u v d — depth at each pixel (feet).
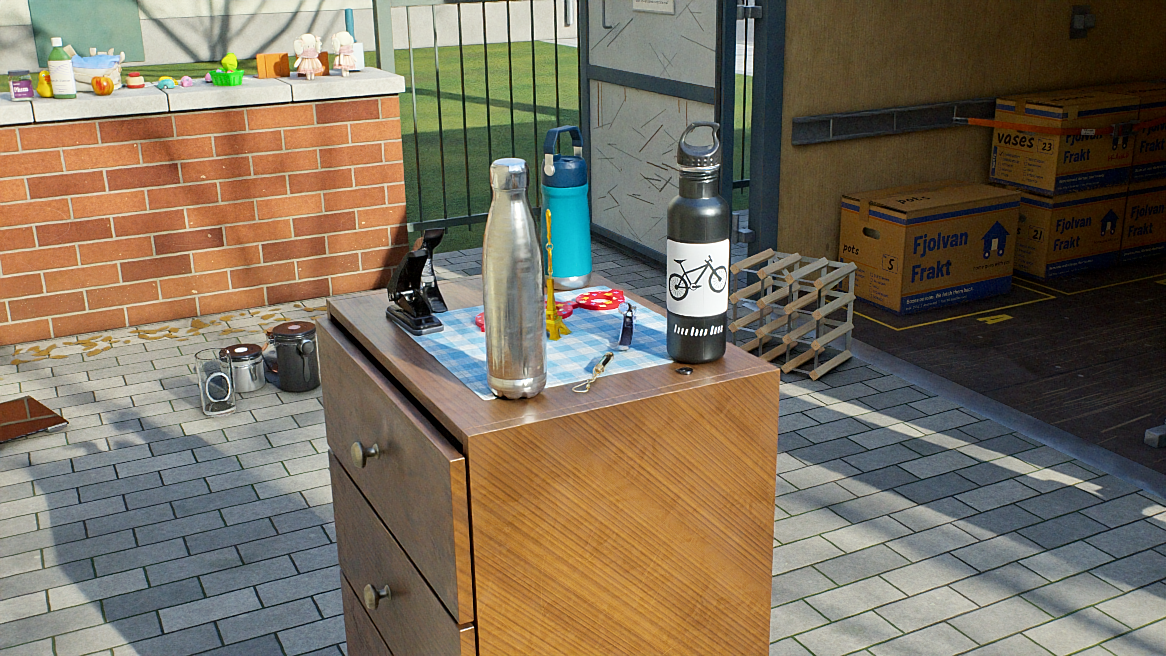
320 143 14.202
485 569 4.180
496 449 4.059
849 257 14.175
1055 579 8.073
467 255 16.553
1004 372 11.805
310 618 7.801
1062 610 7.708
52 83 12.873
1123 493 9.265
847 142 14.235
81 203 13.171
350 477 5.444
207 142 13.602
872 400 11.188
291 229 14.339
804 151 13.979
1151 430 10.086
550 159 5.397
